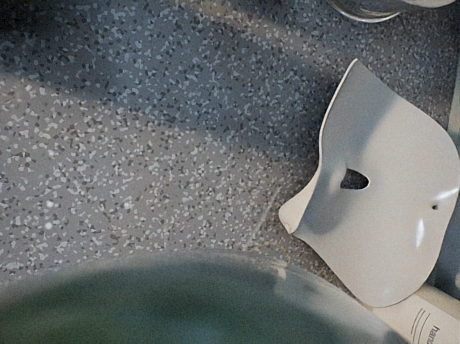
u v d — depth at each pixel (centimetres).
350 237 36.8
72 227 27.9
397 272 36.4
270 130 32.3
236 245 33.4
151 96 28.1
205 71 29.2
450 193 36.0
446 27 37.1
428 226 36.7
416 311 34.2
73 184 27.3
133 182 28.9
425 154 36.0
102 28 25.9
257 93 31.2
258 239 34.1
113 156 28.0
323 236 35.7
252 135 31.8
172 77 28.4
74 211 27.7
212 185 31.4
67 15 25.0
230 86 30.2
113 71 26.8
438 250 36.1
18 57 24.5
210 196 31.5
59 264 28.1
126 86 27.3
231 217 32.7
